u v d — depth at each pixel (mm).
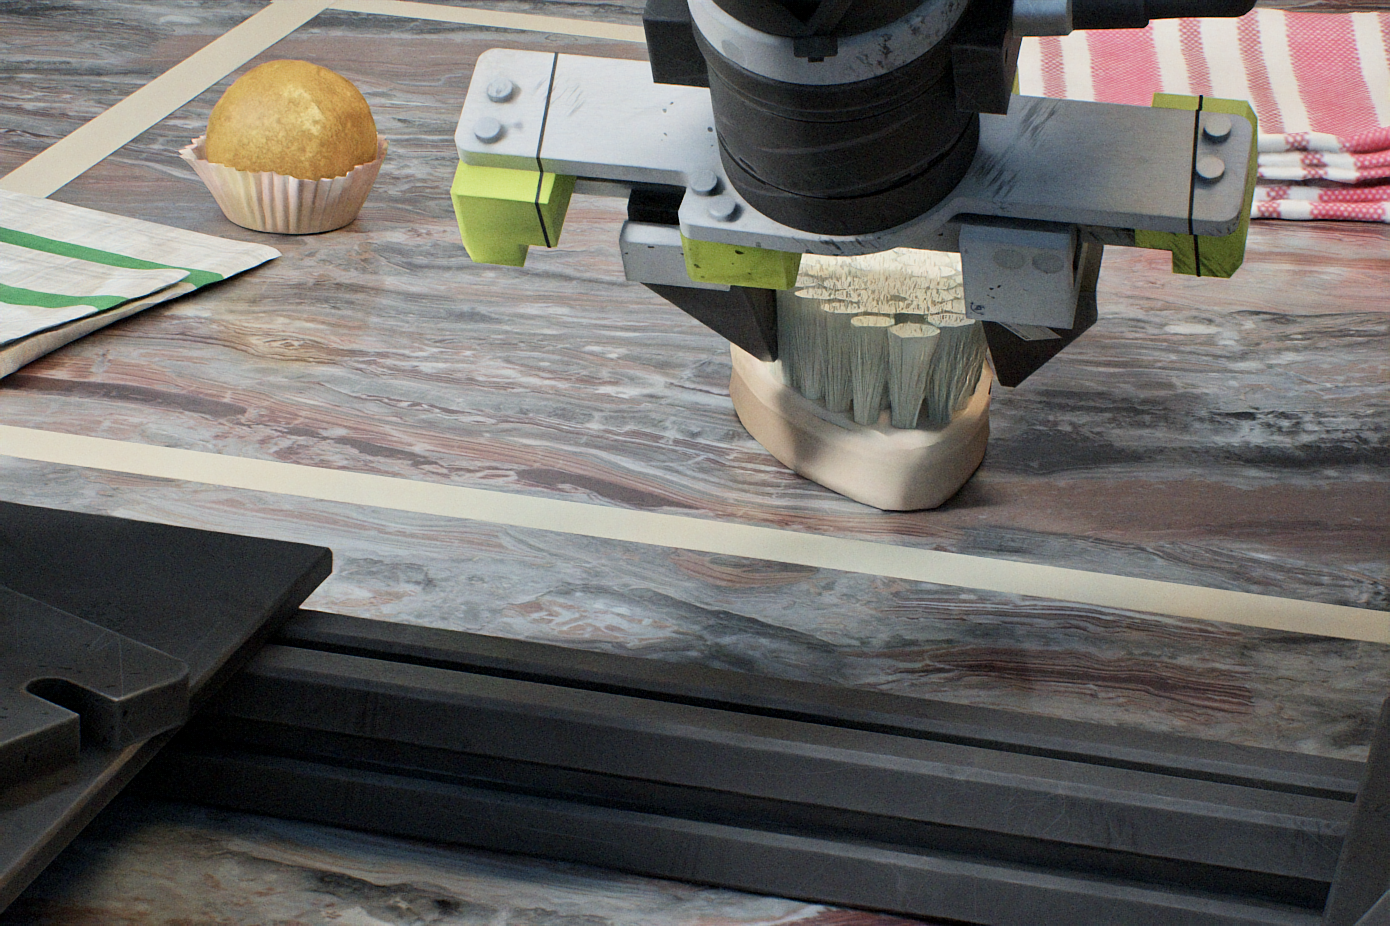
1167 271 1095
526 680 752
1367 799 698
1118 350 1031
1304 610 874
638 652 837
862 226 837
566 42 1292
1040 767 719
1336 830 702
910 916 730
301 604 853
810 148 818
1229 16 812
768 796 727
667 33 821
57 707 687
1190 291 1079
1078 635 856
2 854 655
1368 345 1044
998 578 883
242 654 742
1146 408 991
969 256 852
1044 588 879
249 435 946
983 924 725
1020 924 723
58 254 1059
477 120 867
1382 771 709
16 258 1047
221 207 1097
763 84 804
